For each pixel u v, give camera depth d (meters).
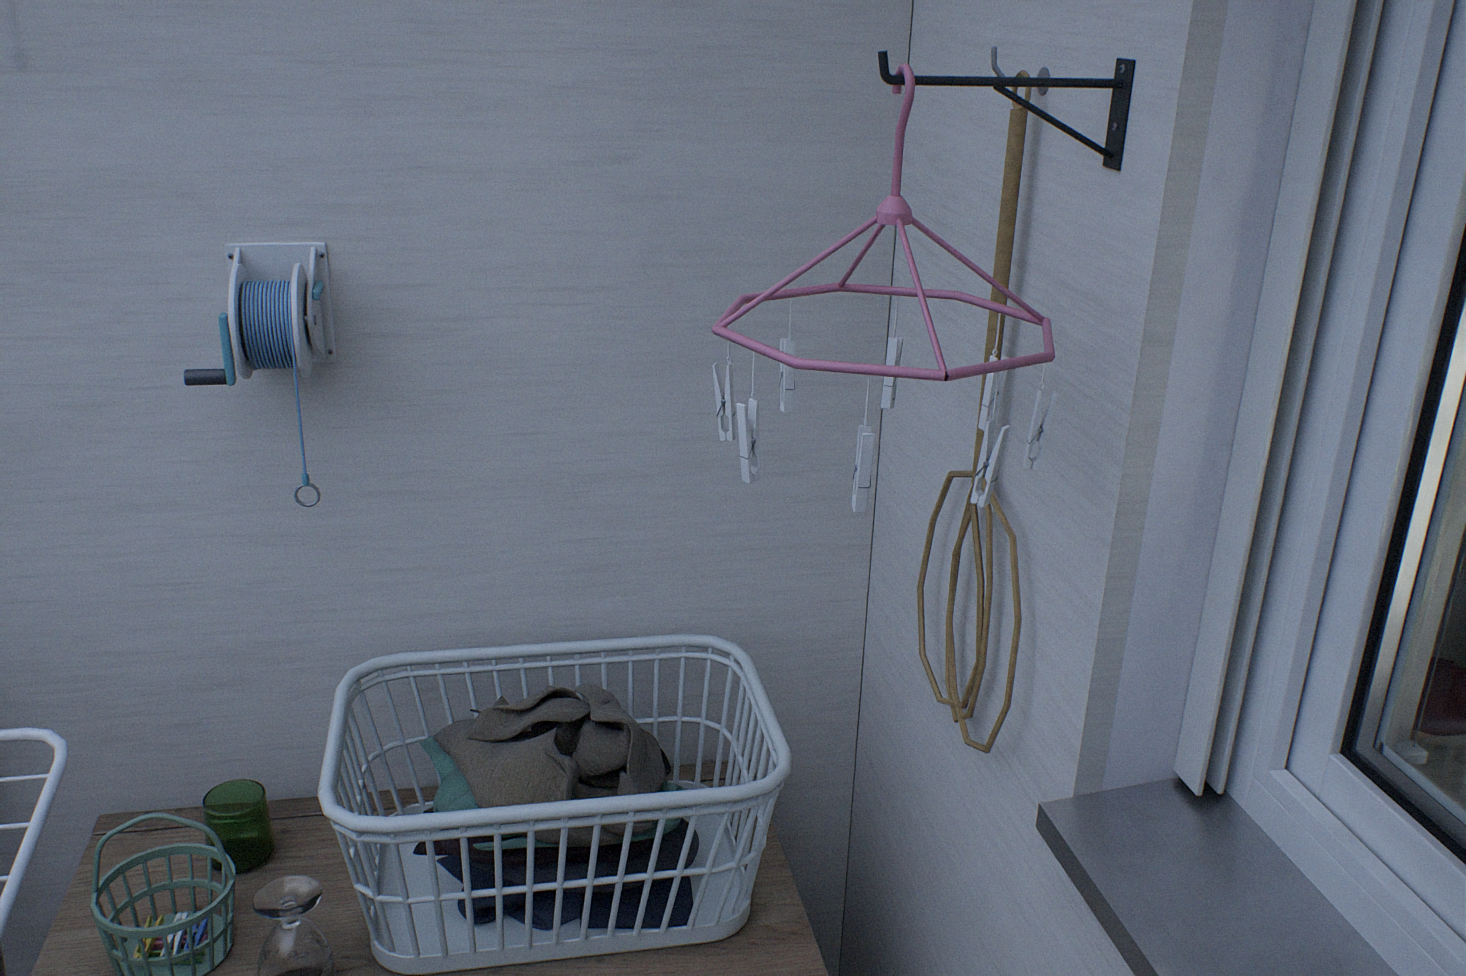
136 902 1.582
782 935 1.560
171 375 1.563
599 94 1.538
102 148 1.456
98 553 1.626
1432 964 0.962
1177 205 1.029
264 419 1.604
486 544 1.722
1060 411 1.223
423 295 1.585
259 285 1.455
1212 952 1.035
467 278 1.588
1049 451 1.251
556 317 1.627
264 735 1.763
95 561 1.629
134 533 1.626
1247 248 1.055
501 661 1.791
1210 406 1.104
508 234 1.578
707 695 1.769
